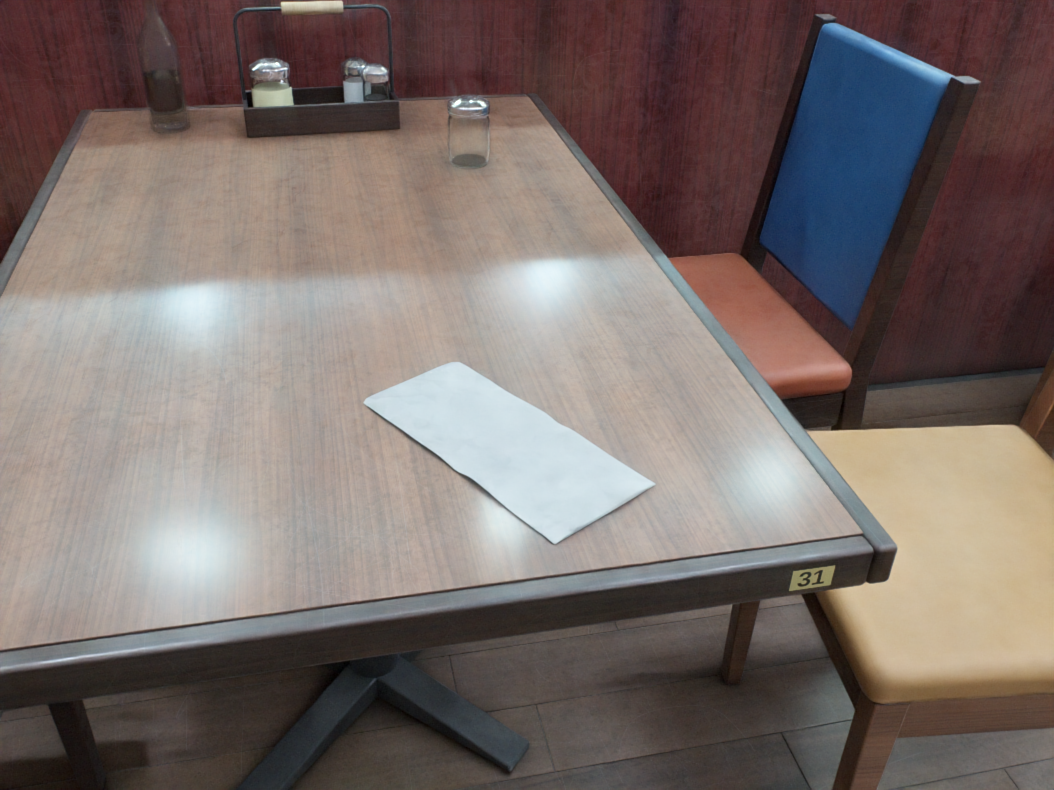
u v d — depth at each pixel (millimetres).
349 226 1223
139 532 733
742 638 1525
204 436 838
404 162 1422
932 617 1062
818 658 1635
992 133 2072
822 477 814
